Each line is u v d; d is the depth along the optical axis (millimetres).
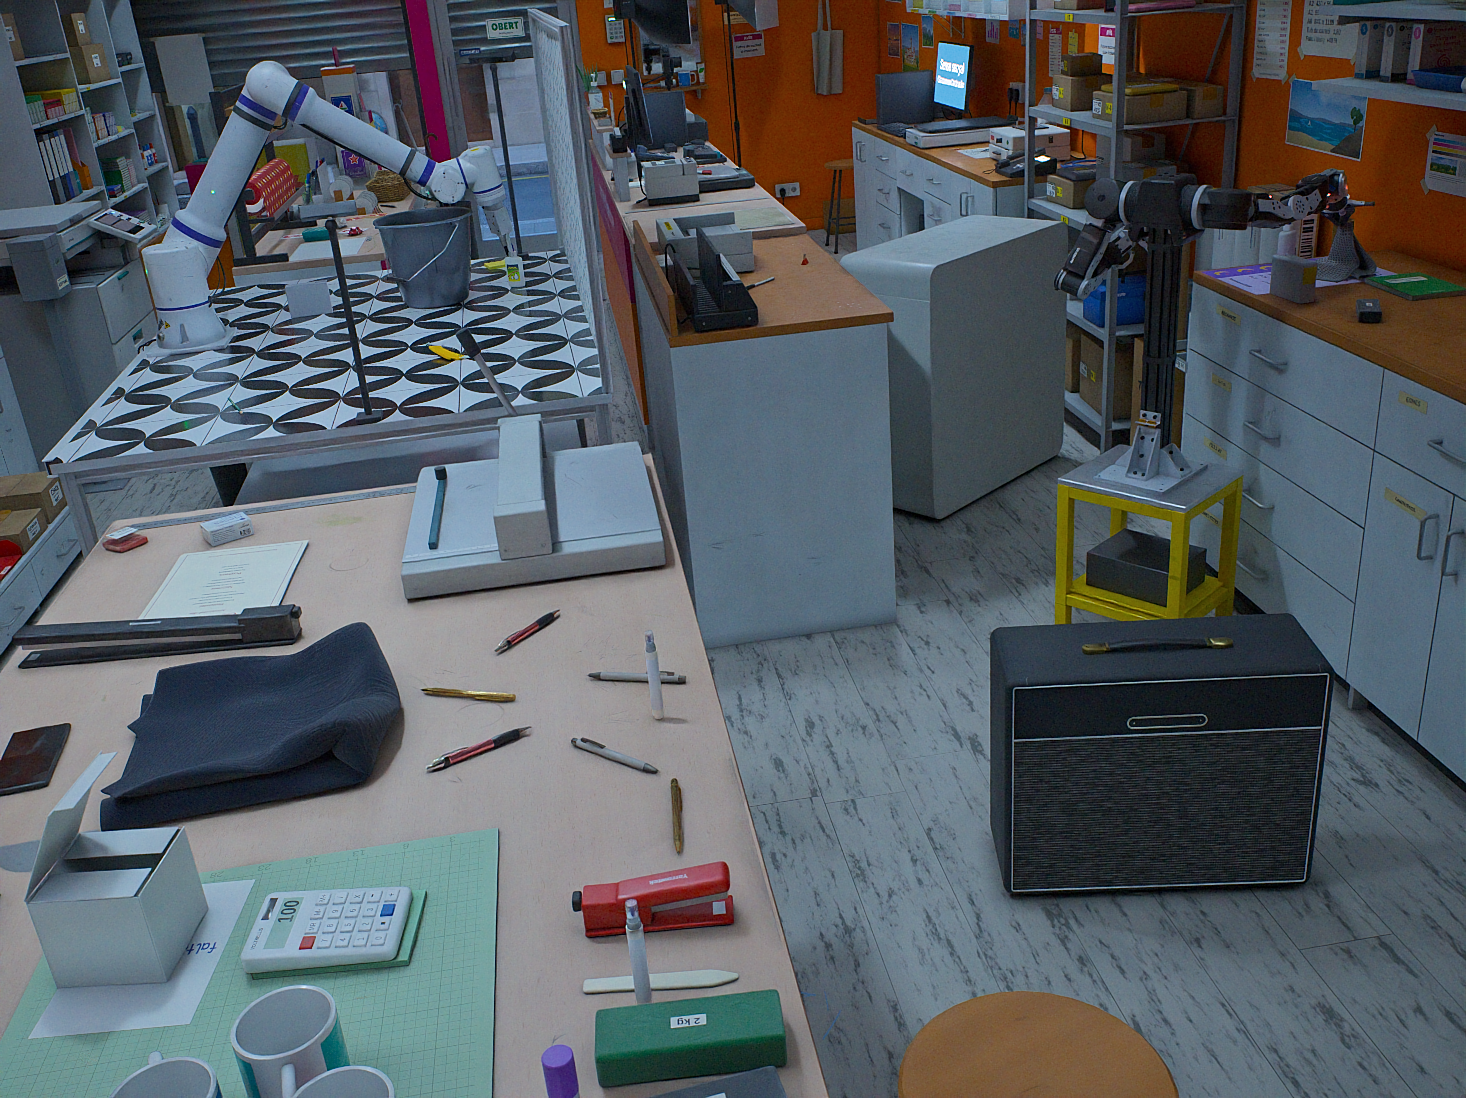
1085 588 3647
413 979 1244
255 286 4764
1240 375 3547
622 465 2346
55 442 5605
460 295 4224
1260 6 4309
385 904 1313
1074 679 2500
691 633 1852
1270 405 3414
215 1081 1015
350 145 3955
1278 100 4279
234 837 1487
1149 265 3297
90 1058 1183
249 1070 1043
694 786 1507
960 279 4267
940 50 7061
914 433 4404
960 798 3058
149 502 5335
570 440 4911
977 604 3942
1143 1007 2423
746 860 1376
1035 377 4739
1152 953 2548
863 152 7473
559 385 3309
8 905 1406
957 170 5812
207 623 1909
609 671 1770
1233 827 2619
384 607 2010
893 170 6879
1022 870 2683
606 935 1285
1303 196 3257
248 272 4958
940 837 2931
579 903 1280
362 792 1550
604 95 8916
